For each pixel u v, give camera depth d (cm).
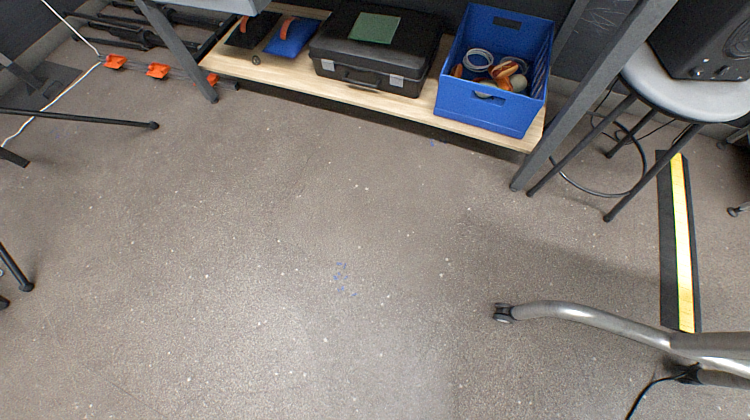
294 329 84.7
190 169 109.7
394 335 83.3
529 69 102.5
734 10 42.3
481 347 81.0
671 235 90.6
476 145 109.6
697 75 51.4
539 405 74.2
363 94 100.7
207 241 97.1
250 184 105.8
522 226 95.6
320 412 75.5
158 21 88.4
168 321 86.4
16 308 88.9
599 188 100.5
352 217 99.0
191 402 77.0
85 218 102.4
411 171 105.7
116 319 86.9
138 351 82.8
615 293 85.3
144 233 99.1
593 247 91.7
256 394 77.6
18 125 124.7
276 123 117.3
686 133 63.0
